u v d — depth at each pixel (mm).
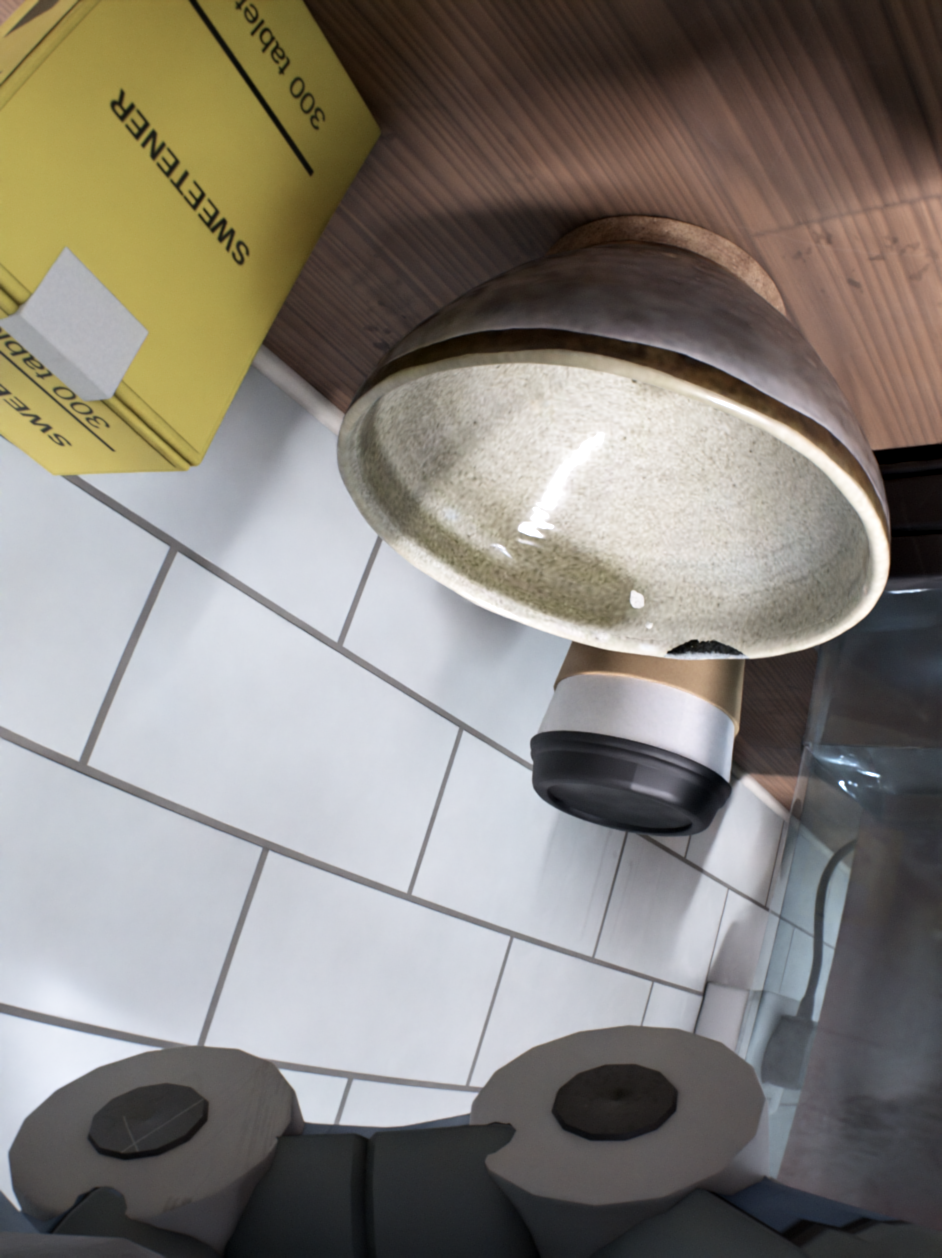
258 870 290
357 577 324
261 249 158
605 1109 66
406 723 344
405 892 344
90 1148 65
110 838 249
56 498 235
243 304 156
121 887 251
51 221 117
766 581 223
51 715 235
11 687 226
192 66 133
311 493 306
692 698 260
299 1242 58
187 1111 69
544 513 245
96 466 161
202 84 136
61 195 117
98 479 245
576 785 272
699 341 139
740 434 215
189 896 269
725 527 229
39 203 114
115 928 249
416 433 214
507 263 217
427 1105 353
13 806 226
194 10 130
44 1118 69
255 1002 288
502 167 187
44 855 232
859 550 183
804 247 182
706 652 234
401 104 176
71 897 238
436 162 190
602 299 144
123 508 251
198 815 273
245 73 144
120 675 252
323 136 167
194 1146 65
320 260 235
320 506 310
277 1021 295
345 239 224
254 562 289
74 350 125
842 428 147
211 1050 81
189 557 270
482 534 244
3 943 221
